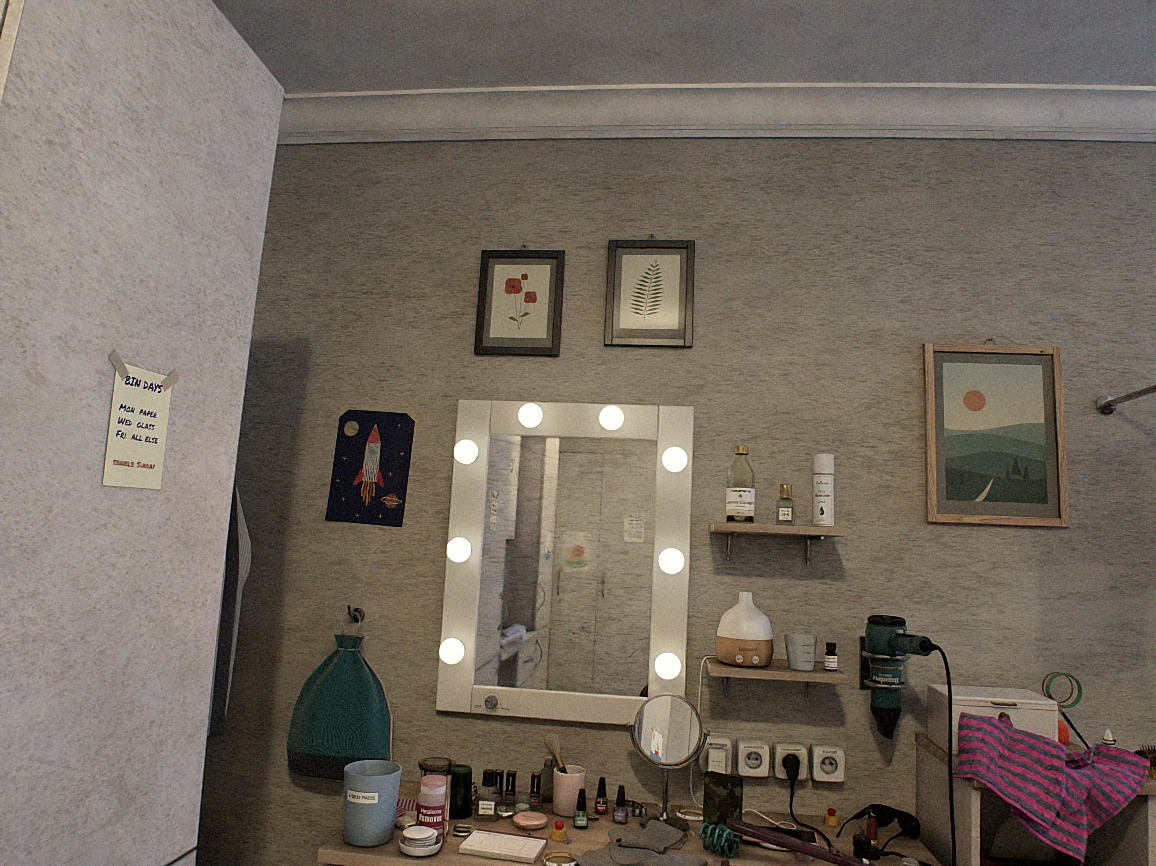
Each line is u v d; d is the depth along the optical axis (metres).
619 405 1.897
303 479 1.994
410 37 1.827
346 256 2.084
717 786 1.580
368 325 2.044
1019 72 1.821
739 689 1.793
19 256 0.741
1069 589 1.746
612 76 1.949
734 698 1.791
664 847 1.499
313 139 2.142
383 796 1.436
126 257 0.897
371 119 2.123
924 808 1.644
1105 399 1.797
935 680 1.748
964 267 1.894
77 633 0.836
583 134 2.052
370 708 1.790
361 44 1.861
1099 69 1.783
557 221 2.032
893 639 1.605
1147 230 1.858
